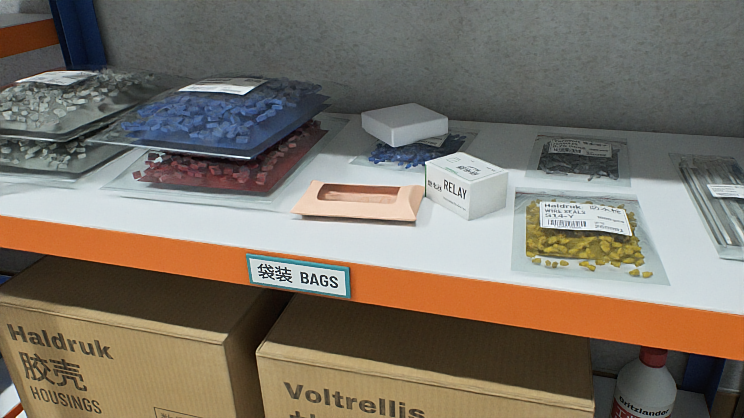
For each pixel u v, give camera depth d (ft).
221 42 3.046
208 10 2.990
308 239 1.787
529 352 2.101
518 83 2.696
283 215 1.940
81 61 3.238
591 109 2.651
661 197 1.975
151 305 2.434
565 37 2.552
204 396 2.372
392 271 1.637
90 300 2.483
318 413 2.194
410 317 2.305
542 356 2.080
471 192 1.819
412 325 2.259
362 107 2.974
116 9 3.143
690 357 2.993
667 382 2.443
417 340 2.178
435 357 2.092
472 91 2.774
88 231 1.923
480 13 2.612
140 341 2.336
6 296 2.529
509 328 2.225
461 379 1.989
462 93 2.792
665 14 2.403
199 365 2.298
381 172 2.246
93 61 3.277
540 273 1.578
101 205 2.055
